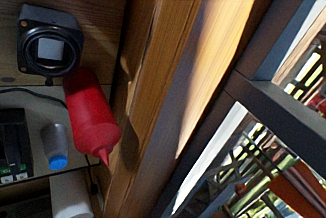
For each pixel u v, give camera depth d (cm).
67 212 62.2
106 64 45.4
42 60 32.1
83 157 63.9
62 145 46.6
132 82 41.8
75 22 33.2
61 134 48.6
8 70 37.0
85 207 65.5
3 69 36.5
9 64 36.4
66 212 62.3
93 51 42.0
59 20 31.0
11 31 33.2
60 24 29.9
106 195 69.9
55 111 47.6
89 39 39.9
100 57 43.6
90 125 30.9
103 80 47.9
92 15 37.3
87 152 32.5
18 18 27.4
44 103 44.9
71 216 61.5
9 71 37.2
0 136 39.8
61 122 50.6
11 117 39.8
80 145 31.5
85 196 68.9
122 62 45.8
